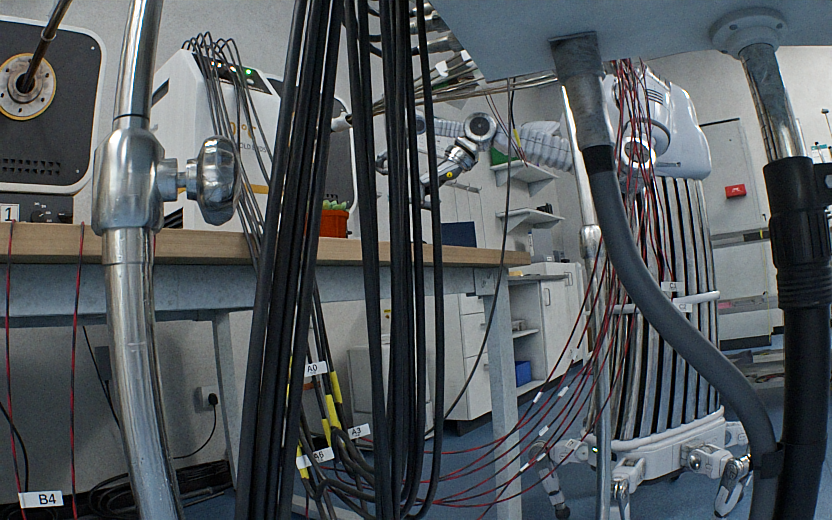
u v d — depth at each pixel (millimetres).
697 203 1166
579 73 374
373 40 400
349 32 297
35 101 652
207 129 713
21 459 1268
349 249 690
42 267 409
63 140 704
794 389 296
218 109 731
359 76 299
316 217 252
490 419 2717
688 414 1105
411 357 375
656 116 934
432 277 927
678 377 1106
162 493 203
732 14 302
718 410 1143
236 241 548
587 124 374
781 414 1681
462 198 3718
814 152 3459
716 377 323
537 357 3275
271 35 2425
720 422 1097
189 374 1899
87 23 1602
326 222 957
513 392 1124
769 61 302
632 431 1087
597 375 672
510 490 1076
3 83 598
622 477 984
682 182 1159
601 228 377
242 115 767
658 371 1121
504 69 443
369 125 304
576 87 377
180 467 1788
